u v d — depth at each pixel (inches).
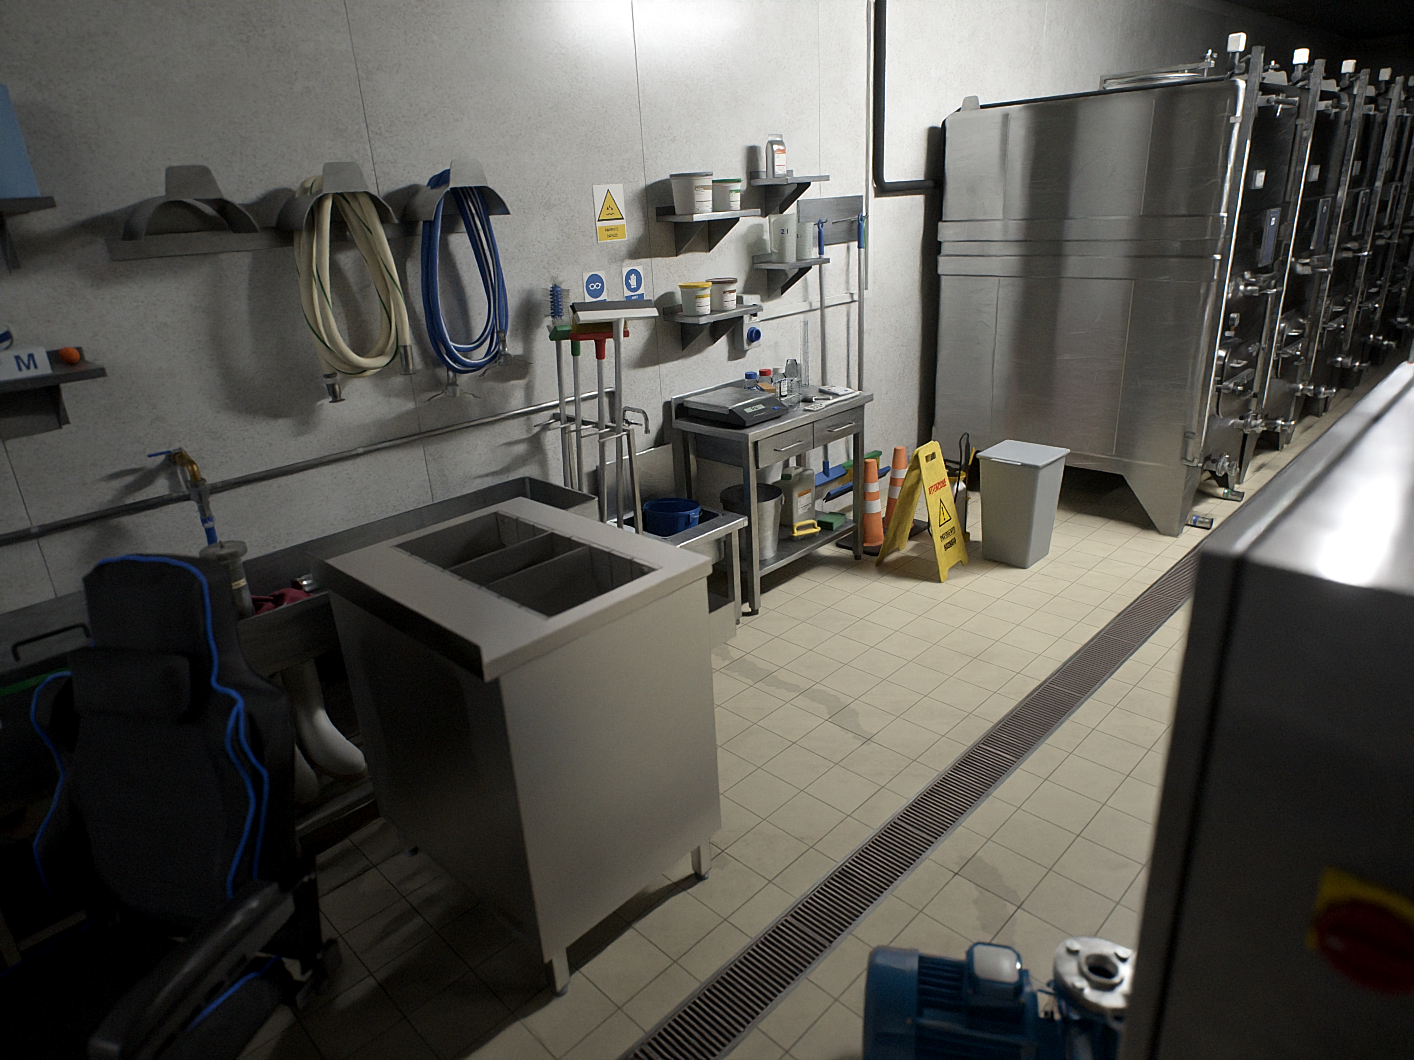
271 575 108.62
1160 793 35.48
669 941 87.79
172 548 101.58
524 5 117.70
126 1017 50.79
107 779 65.96
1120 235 164.97
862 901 91.43
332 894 96.56
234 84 95.98
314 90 101.76
